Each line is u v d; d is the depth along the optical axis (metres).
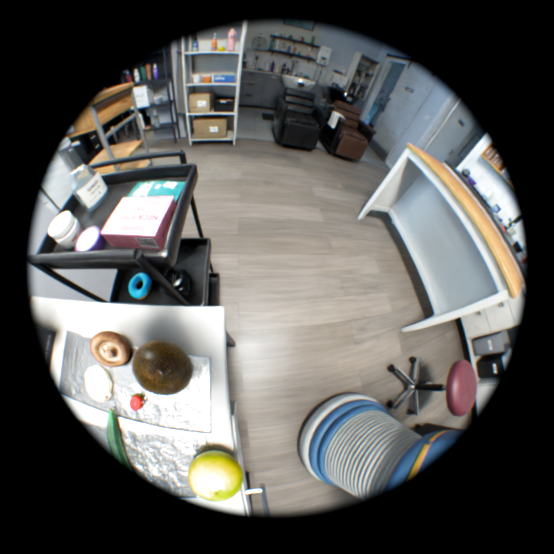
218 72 1.262
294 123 1.753
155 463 0.127
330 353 1.019
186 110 1.412
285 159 1.986
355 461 0.410
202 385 0.206
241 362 0.908
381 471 0.312
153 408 0.171
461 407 0.449
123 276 0.532
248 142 2.081
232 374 0.866
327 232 1.494
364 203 1.861
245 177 1.660
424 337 1.185
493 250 0.502
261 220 1.414
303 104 1.873
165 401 0.181
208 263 0.601
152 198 0.281
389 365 1.030
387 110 2.356
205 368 0.219
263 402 0.819
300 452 0.651
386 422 0.528
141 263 0.215
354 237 1.539
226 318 1.010
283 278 1.207
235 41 0.955
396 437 0.412
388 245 1.603
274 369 0.921
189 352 0.225
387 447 0.382
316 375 0.940
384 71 2.064
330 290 1.231
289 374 0.921
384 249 1.560
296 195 1.656
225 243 1.250
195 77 1.123
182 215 0.303
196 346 0.231
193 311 0.254
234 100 1.494
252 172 1.723
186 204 0.322
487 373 0.844
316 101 2.988
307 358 0.983
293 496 0.525
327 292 1.219
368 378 0.968
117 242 0.254
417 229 1.258
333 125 1.919
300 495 0.532
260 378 0.883
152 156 0.317
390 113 2.313
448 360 1.110
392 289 1.351
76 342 0.174
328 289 1.232
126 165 1.155
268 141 2.190
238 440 0.222
